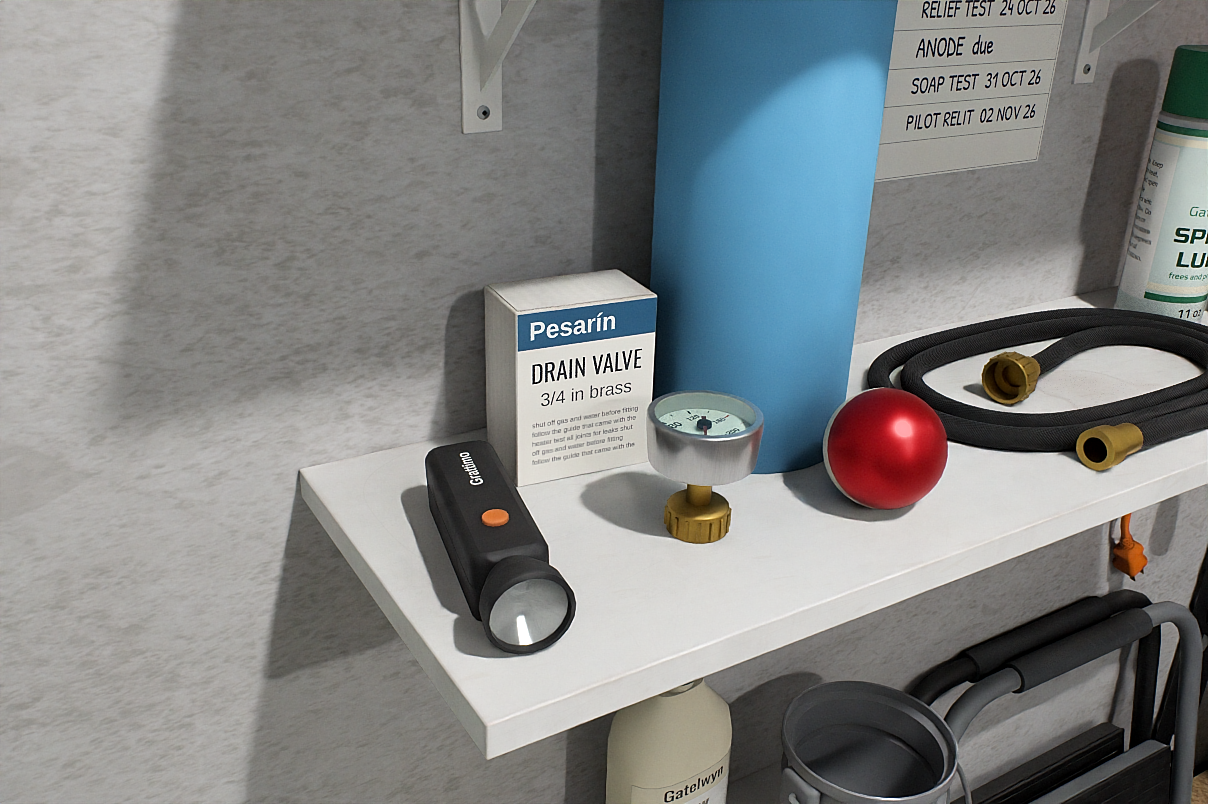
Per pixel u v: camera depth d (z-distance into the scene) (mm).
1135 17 818
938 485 641
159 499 600
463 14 585
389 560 552
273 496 636
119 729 640
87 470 574
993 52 805
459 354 665
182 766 671
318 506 613
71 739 626
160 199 543
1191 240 861
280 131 561
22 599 581
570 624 486
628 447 646
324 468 638
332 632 692
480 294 657
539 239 665
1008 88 828
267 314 593
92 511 583
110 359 559
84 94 509
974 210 860
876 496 586
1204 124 828
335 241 598
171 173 541
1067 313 885
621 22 639
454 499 538
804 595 535
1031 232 906
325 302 608
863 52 560
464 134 614
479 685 467
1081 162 907
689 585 540
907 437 574
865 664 1014
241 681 671
